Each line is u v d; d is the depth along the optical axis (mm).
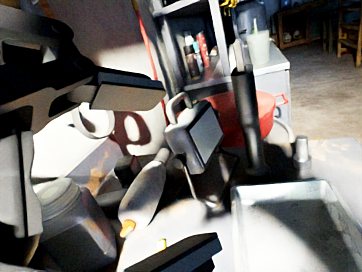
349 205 296
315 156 402
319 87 2718
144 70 892
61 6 533
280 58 1066
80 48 575
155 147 901
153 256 83
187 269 71
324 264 240
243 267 246
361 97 2190
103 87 90
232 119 676
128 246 350
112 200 411
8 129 60
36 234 55
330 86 2645
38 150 435
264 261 262
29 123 79
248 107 294
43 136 449
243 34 2422
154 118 924
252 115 299
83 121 554
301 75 3310
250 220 319
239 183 400
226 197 379
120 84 93
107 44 684
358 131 1738
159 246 321
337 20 4724
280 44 5318
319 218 289
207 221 346
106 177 577
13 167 57
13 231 51
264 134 700
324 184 305
